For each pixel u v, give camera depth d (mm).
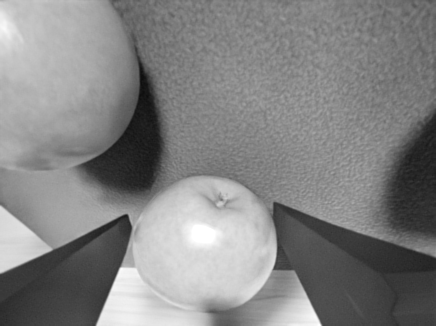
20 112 69
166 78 126
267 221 131
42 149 80
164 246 116
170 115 140
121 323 290
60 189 207
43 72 68
